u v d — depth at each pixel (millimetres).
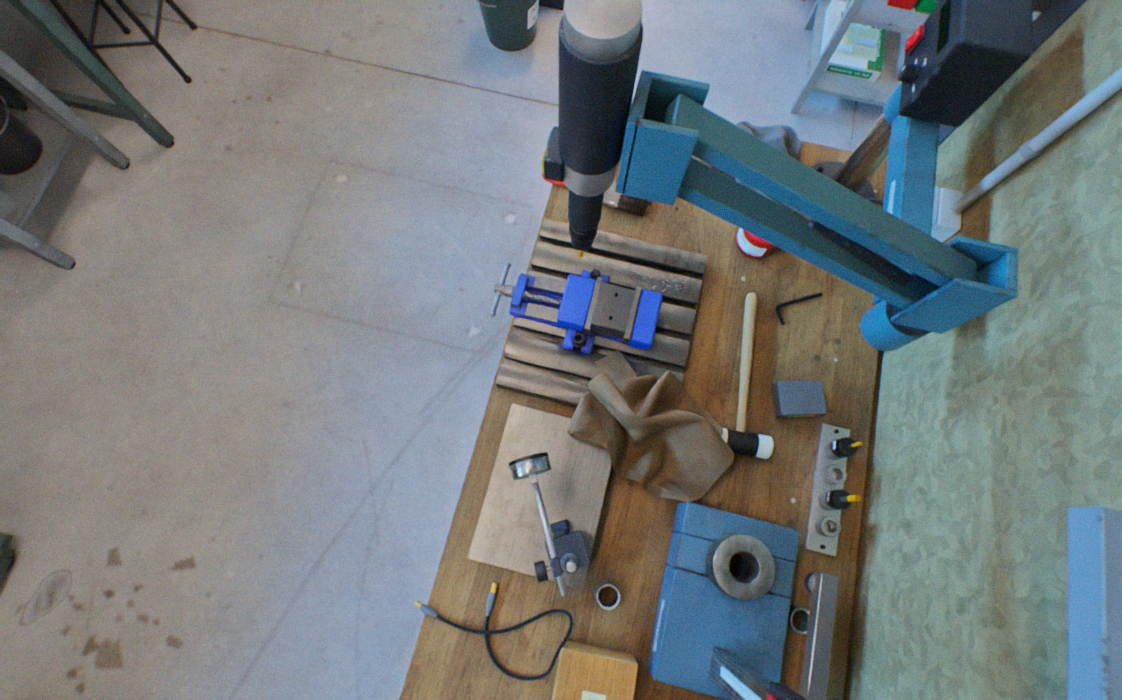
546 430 948
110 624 1673
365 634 1673
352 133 2159
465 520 950
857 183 1041
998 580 655
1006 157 831
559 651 839
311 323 1943
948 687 691
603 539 944
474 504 958
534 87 2228
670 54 2280
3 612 1678
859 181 1035
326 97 2204
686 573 851
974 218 872
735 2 2359
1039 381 667
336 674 1642
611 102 475
